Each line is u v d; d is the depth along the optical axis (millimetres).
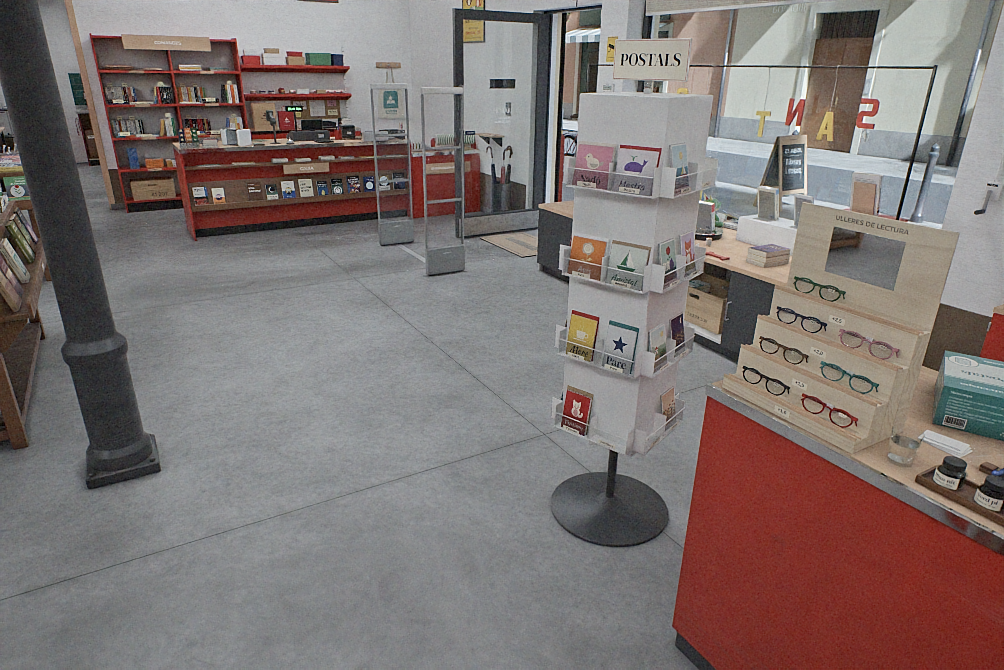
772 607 1638
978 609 1202
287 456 2994
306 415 3346
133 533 2490
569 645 2036
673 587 2271
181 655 1981
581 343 2294
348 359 3990
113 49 7379
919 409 1575
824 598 1496
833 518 1436
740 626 1750
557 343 2397
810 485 1472
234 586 2246
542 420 3333
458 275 5627
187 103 7679
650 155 1936
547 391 3633
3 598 2181
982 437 1457
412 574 2311
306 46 8396
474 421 3314
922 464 1353
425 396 3557
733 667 1803
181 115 7935
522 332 4437
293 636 2053
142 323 4490
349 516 2603
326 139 7164
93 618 2108
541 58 6592
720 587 1789
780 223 4222
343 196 7199
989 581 1176
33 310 2881
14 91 2231
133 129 7638
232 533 2499
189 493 2727
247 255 6118
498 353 4106
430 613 2147
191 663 1955
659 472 2918
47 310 4697
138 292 5092
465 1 7526
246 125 8071
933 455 1386
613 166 2015
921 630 1306
